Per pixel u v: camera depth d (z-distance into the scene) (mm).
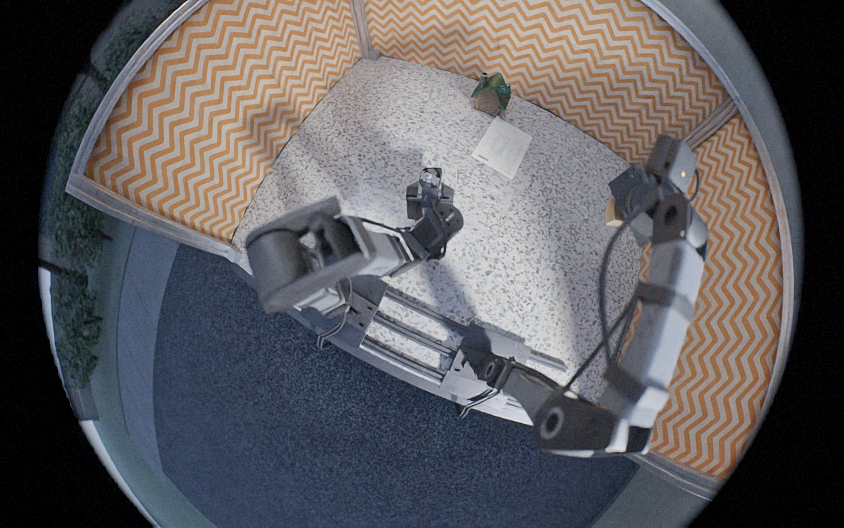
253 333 1344
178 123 307
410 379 571
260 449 1123
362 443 1184
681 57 208
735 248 200
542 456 1119
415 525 979
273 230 220
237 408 1200
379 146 719
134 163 222
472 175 692
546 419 198
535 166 700
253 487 992
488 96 664
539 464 1102
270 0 312
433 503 1049
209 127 406
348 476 1110
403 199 676
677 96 327
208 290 1407
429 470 1132
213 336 1326
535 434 196
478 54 674
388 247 385
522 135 727
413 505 1045
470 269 631
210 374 1251
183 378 1215
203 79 309
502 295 614
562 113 732
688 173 153
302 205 679
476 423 1214
